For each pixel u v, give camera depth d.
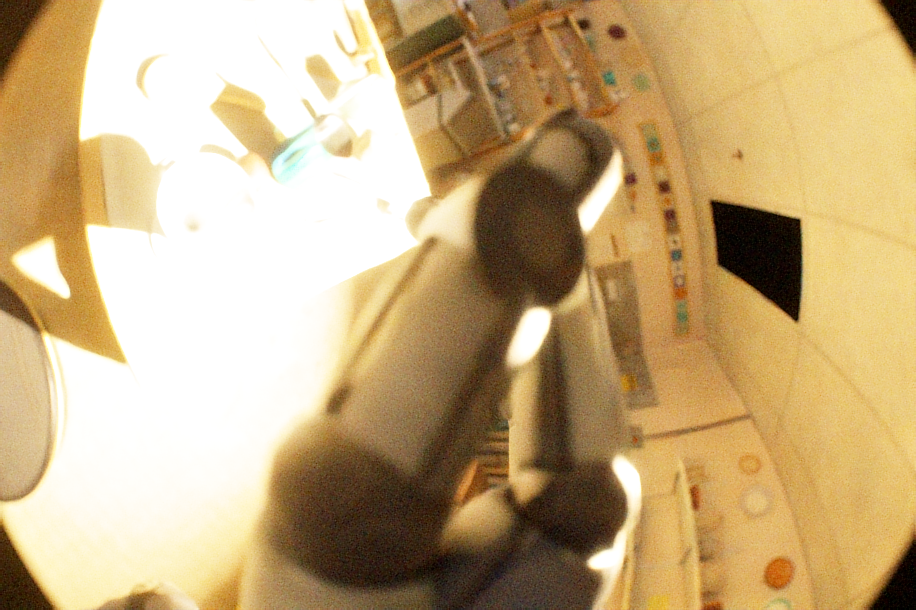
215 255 0.219
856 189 0.335
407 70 2.124
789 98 0.515
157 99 0.183
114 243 0.164
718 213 1.625
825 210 0.541
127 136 0.163
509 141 2.278
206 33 0.229
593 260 2.596
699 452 1.416
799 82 0.412
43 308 0.252
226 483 0.723
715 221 1.712
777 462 0.936
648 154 2.051
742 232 1.337
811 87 0.363
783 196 0.818
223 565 0.552
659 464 1.509
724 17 0.603
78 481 0.230
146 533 0.369
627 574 0.840
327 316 1.379
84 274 0.407
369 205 0.582
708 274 2.079
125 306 0.175
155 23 0.140
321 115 0.350
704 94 1.191
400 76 2.192
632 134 2.057
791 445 0.827
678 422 1.741
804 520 0.507
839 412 0.488
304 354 1.212
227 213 0.257
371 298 1.698
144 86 0.161
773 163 0.815
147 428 0.532
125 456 0.425
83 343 0.385
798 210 0.726
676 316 2.454
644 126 1.974
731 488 1.050
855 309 0.434
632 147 2.101
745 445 1.233
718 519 0.853
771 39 0.422
